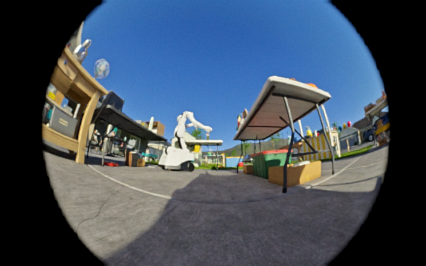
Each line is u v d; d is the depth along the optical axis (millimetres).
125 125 1428
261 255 91
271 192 532
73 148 306
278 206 321
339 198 149
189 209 348
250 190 644
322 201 211
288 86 603
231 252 117
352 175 229
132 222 157
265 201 407
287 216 223
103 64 575
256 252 104
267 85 615
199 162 4513
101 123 5443
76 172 197
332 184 308
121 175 647
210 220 271
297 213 217
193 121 2102
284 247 92
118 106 1179
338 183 272
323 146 1881
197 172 1931
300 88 591
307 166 601
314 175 577
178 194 529
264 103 861
